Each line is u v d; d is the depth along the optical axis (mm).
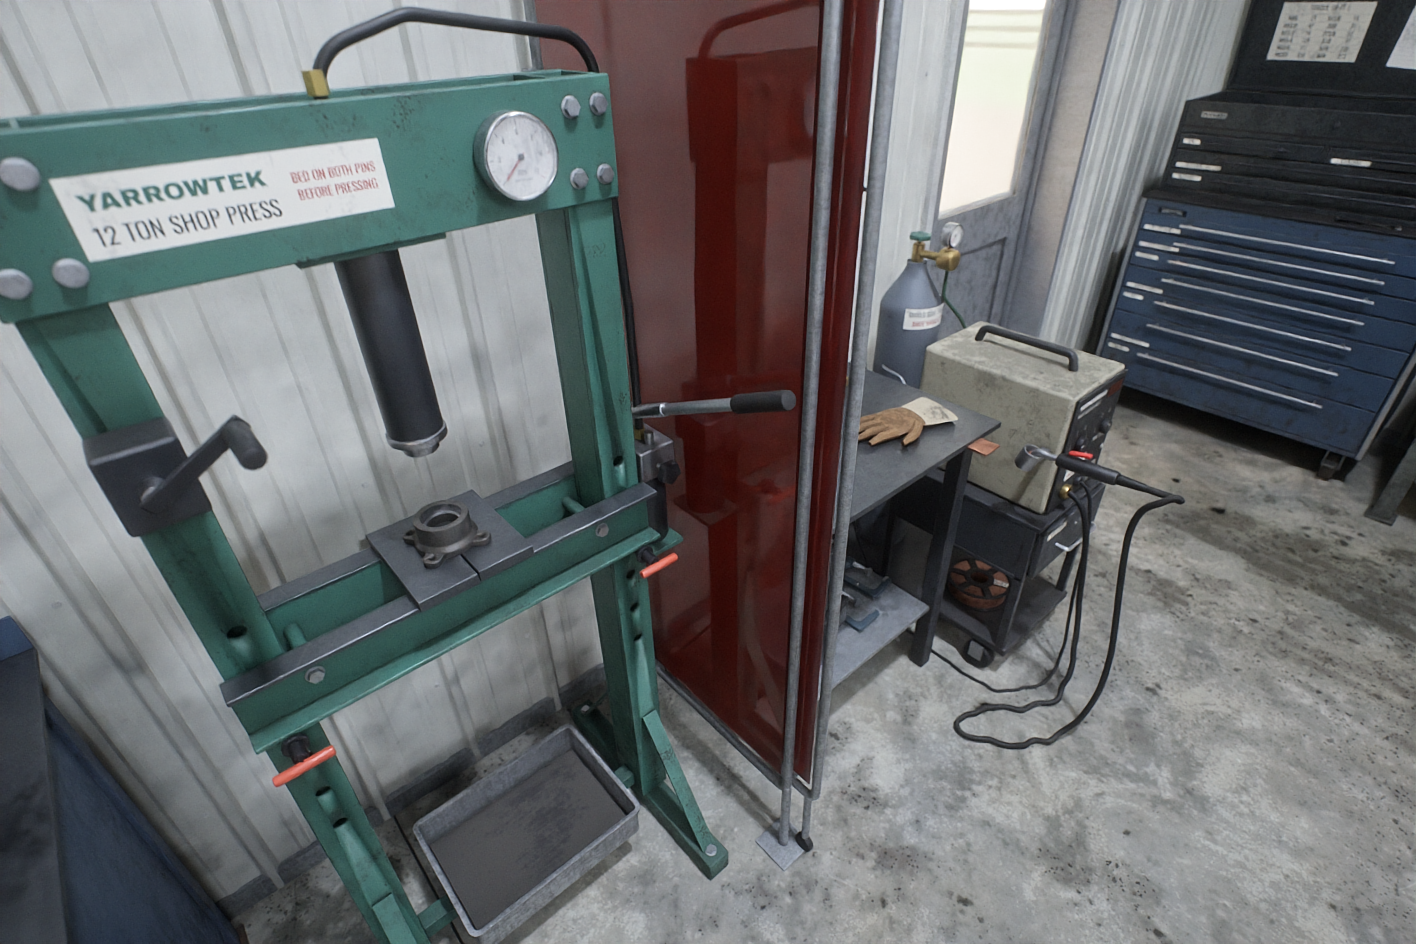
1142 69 2951
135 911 1124
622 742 1781
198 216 743
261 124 747
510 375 1582
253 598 956
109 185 689
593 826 1683
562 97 945
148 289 741
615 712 1733
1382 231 2537
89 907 972
